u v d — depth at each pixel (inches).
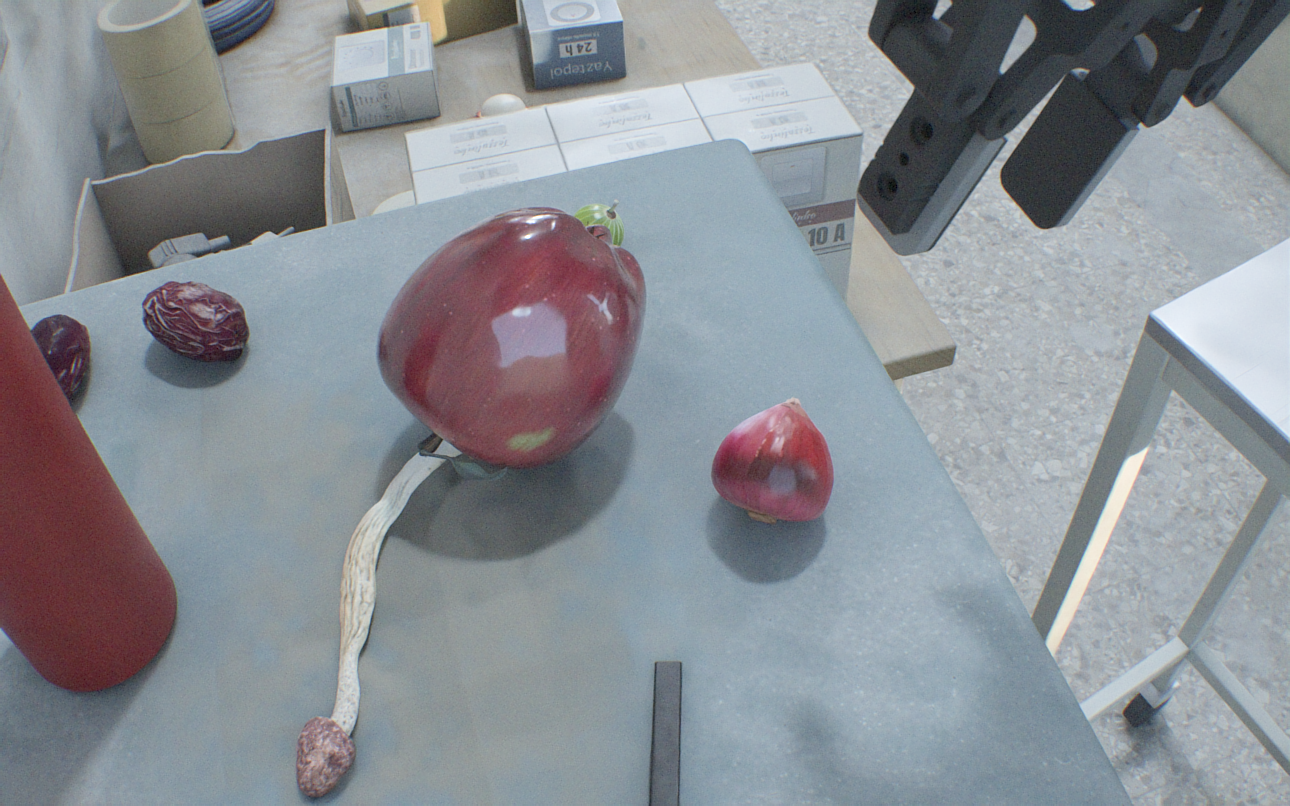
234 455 15.55
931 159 9.20
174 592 13.76
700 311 17.04
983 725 12.38
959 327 75.23
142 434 15.89
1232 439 25.04
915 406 70.74
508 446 13.59
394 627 13.61
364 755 12.48
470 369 13.19
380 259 18.20
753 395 15.87
